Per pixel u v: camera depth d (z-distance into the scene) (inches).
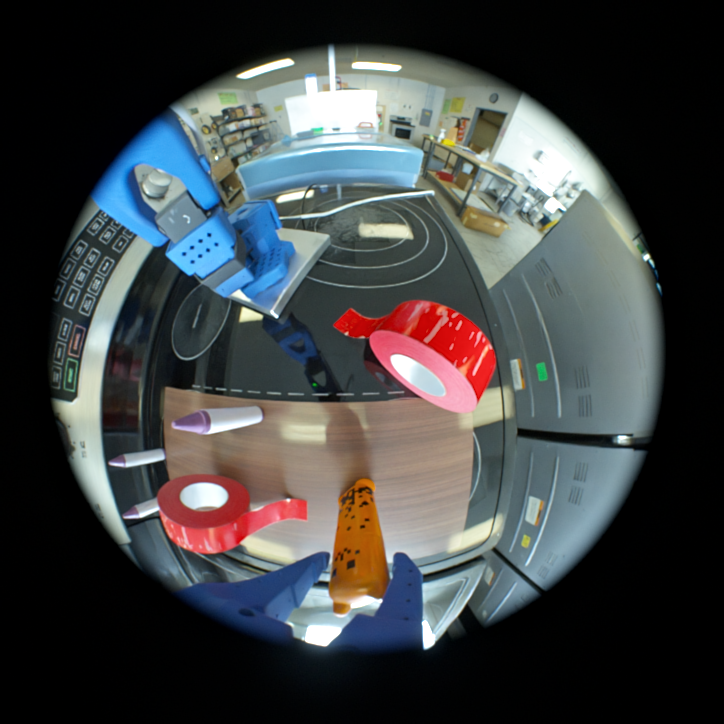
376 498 4.74
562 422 11.03
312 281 7.46
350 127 25.72
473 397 2.88
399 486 4.87
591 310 7.36
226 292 5.02
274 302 6.36
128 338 4.62
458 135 63.01
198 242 2.83
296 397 5.97
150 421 5.18
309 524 4.33
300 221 9.09
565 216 6.81
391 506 4.61
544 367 15.49
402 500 4.68
